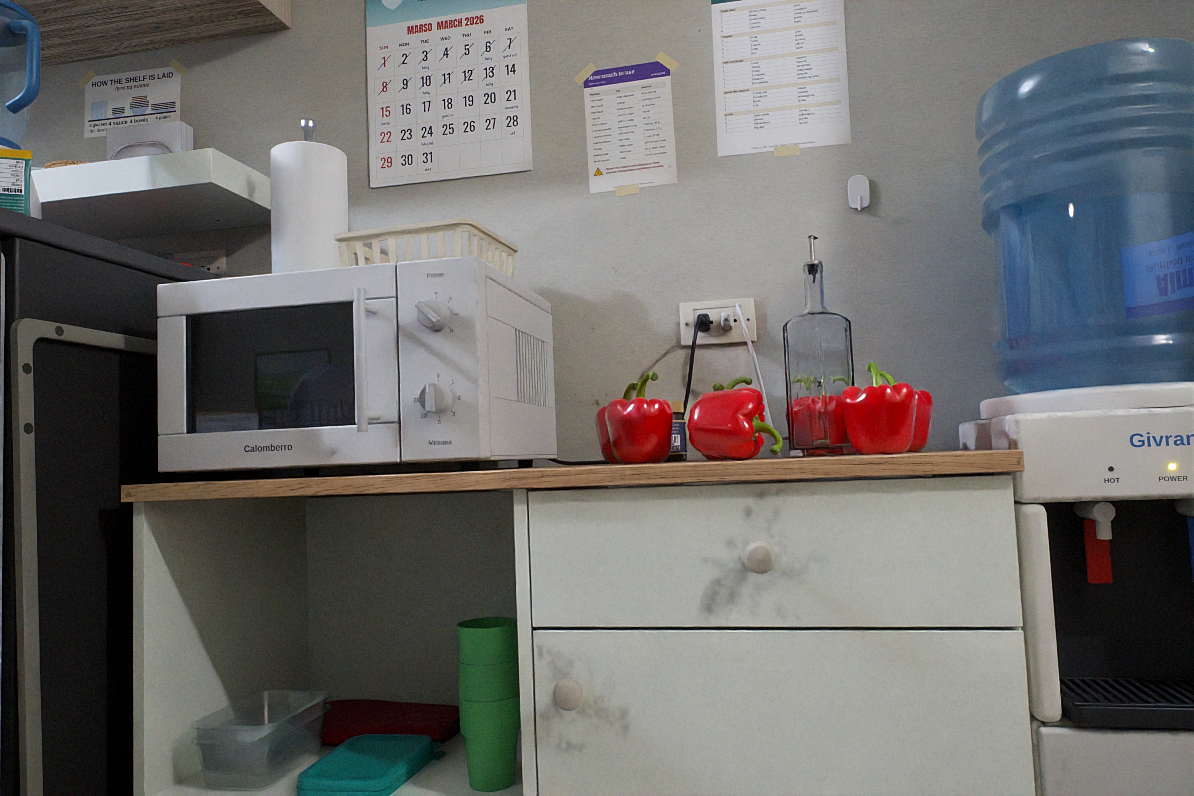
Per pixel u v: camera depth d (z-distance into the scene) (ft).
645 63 4.680
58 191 4.515
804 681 2.968
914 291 4.319
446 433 3.330
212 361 3.607
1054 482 3.085
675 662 3.063
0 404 3.243
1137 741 2.979
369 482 3.306
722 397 3.171
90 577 3.562
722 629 3.061
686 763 3.033
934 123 4.349
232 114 5.197
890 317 4.335
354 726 4.075
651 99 4.660
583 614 3.142
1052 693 3.044
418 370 3.371
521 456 3.785
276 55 5.159
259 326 3.572
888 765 2.896
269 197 4.820
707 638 3.045
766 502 3.032
